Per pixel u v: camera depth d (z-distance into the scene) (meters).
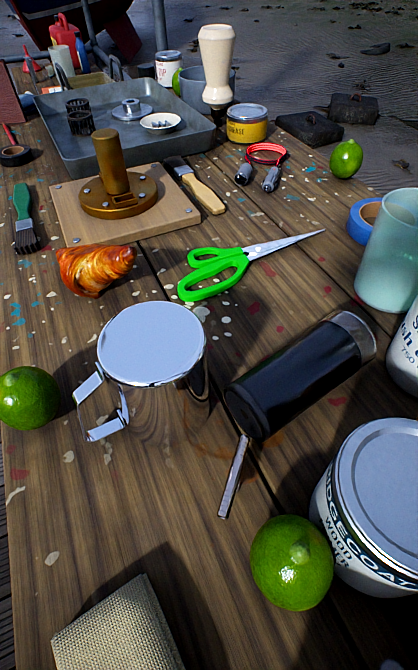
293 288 0.454
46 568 0.264
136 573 0.261
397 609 0.243
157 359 0.262
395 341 0.348
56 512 0.289
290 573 0.208
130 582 0.241
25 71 2.156
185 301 0.442
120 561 0.266
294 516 0.238
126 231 0.514
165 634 0.225
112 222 0.531
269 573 0.214
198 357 0.264
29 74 2.137
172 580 0.258
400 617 0.241
